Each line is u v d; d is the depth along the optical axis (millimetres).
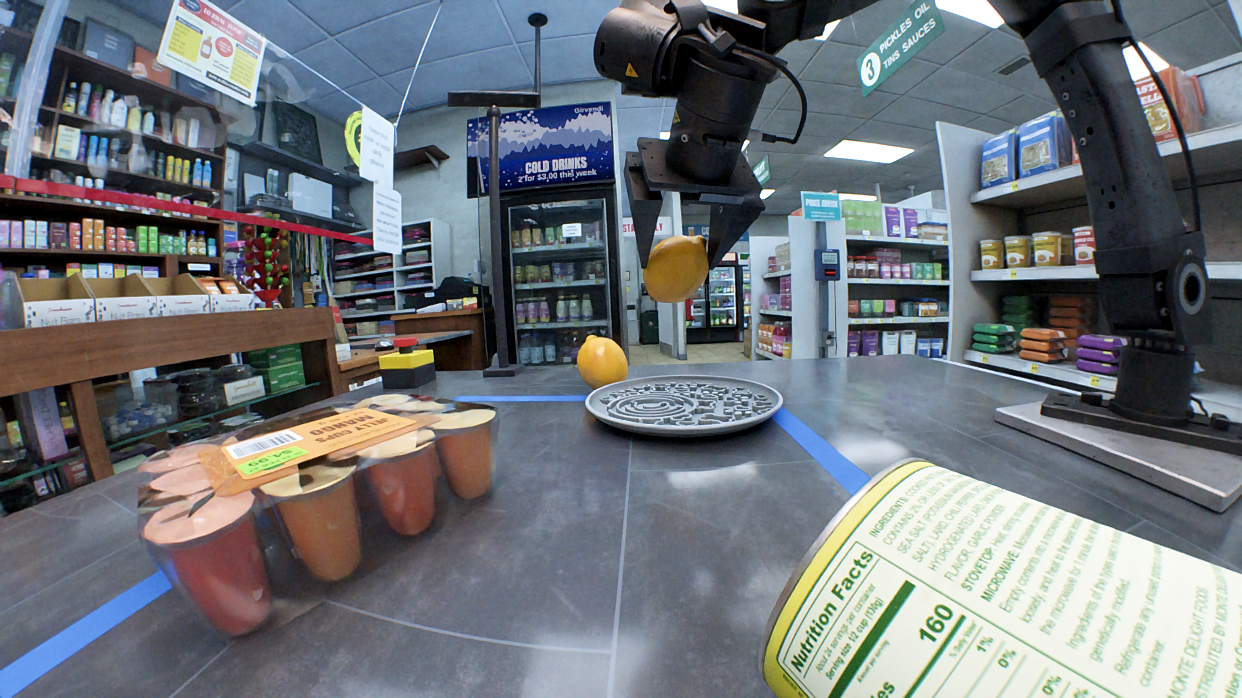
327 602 113
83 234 796
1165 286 105
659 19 211
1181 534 57
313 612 106
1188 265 89
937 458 204
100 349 343
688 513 189
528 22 2002
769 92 2979
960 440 223
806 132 3773
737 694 82
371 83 2367
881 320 2355
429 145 2699
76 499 122
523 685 89
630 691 87
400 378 543
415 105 2865
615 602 127
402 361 538
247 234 833
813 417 323
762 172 3925
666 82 252
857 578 54
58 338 263
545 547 164
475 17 1885
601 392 414
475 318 2239
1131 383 141
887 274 2322
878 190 5301
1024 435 205
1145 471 101
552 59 2488
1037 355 700
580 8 1921
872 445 244
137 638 61
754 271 3170
